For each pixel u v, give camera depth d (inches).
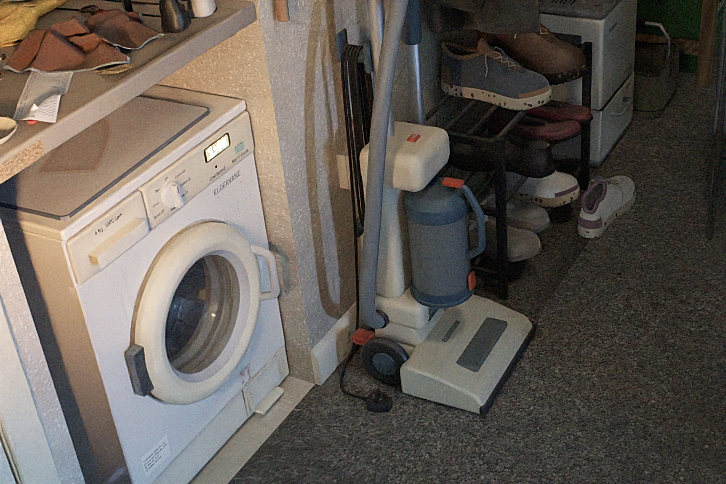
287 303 91.52
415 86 87.18
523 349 95.27
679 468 82.76
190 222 78.59
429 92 103.29
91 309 71.16
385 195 86.02
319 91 85.91
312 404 92.96
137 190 73.27
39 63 68.78
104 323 72.58
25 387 62.51
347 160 89.75
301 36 82.05
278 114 81.48
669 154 123.82
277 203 85.83
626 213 114.07
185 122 78.24
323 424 90.68
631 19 120.97
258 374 91.16
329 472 85.87
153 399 79.11
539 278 105.58
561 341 97.05
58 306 71.76
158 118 79.24
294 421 91.33
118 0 78.79
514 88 97.77
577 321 99.29
